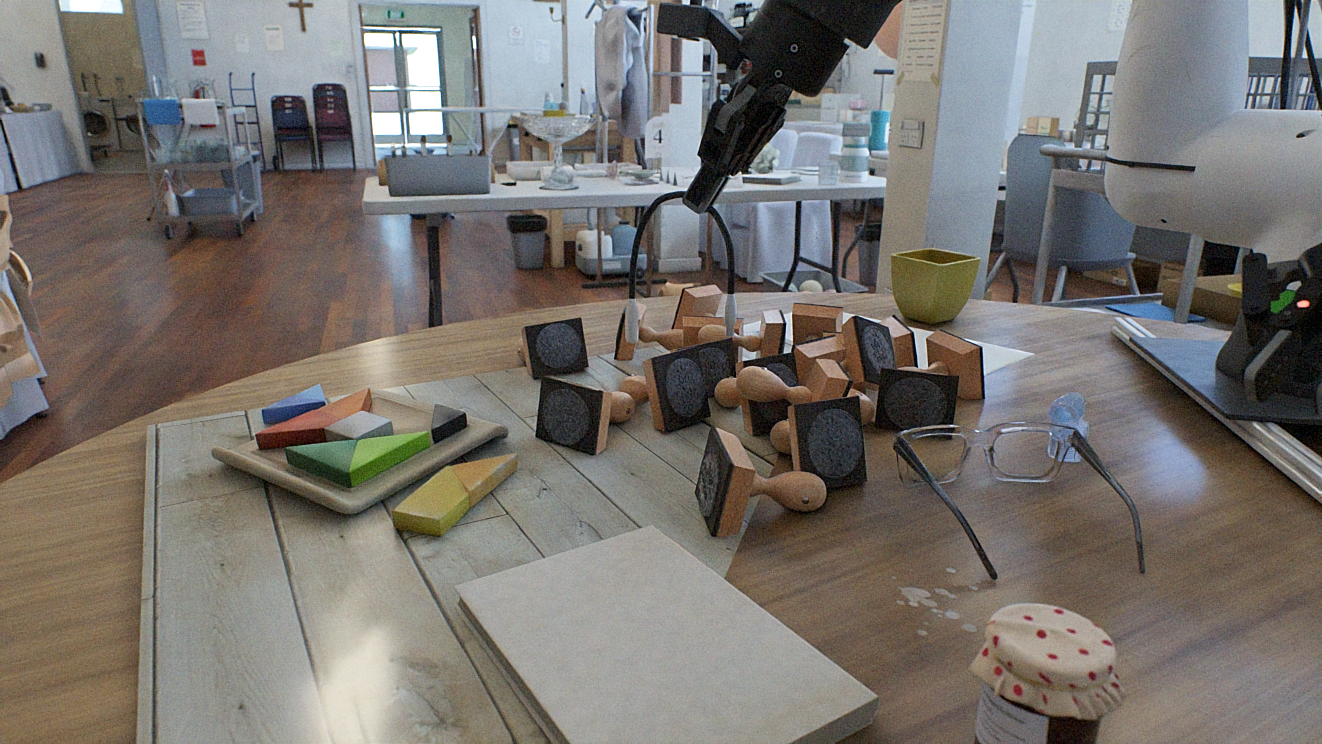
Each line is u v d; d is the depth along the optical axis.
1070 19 5.672
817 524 0.622
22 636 0.498
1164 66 0.855
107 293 4.452
